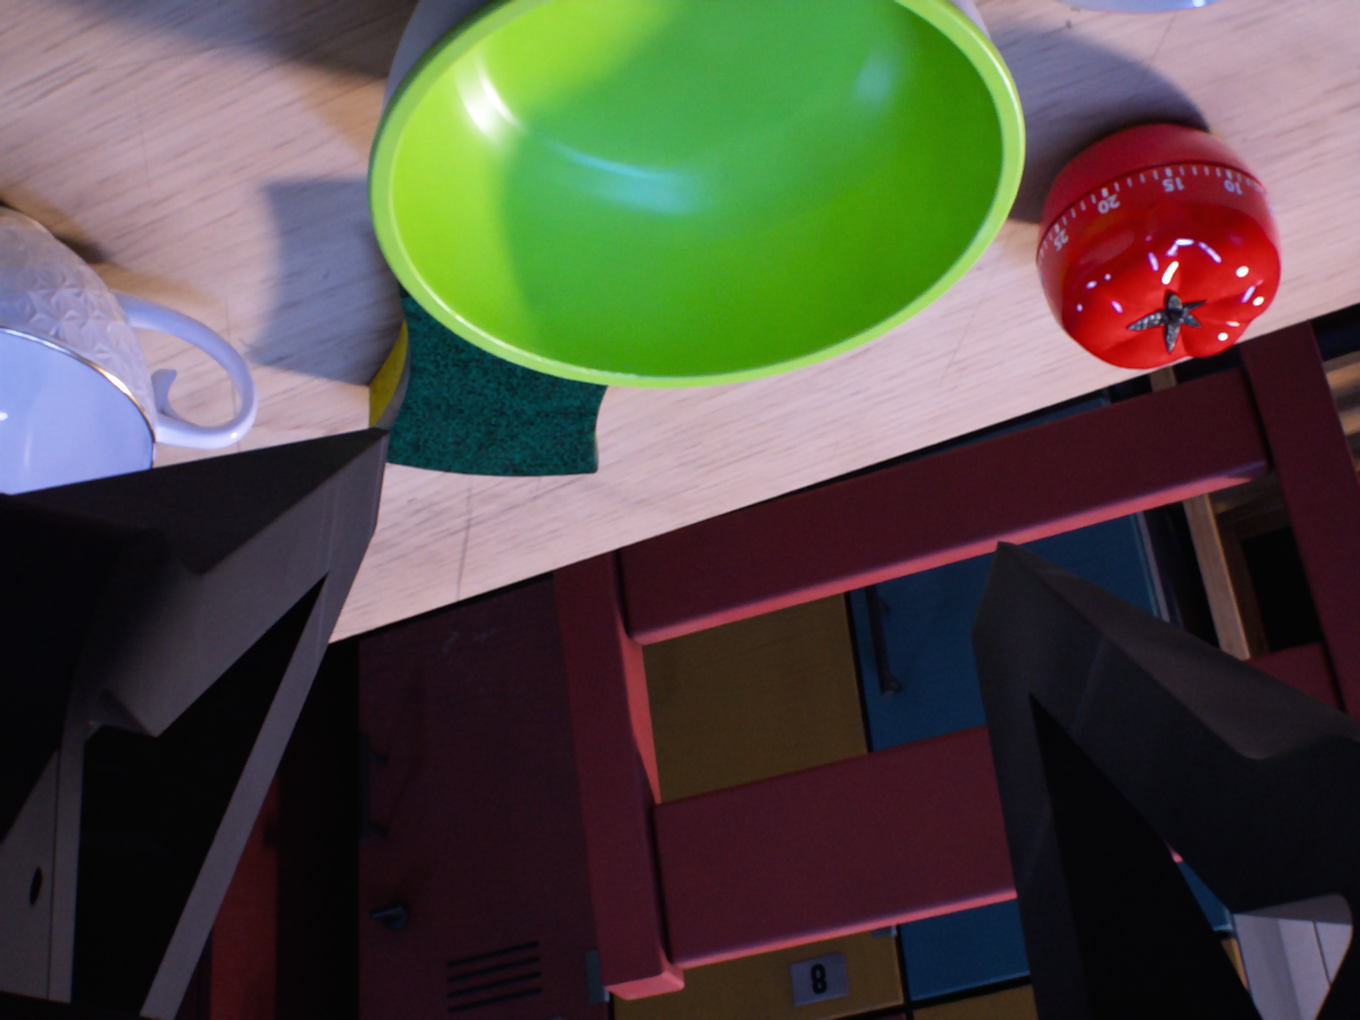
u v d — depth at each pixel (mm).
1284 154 495
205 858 132
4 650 94
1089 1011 137
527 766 1913
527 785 1903
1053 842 149
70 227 477
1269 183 505
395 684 2044
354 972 2085
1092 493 801
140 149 455
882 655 1730
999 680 166
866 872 779
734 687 1840
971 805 772
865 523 837
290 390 549
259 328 522
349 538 160
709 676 1860
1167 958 141
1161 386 1833
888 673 1721
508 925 1837
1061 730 156
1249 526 2004
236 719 141
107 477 132
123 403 488
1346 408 1815
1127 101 471
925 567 830
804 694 1800
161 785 136
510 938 1830
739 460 605
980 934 1609
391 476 595
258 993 1913
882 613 1793
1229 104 475
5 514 98
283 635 148
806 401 579
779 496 1955
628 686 849
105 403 493
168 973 128
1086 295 466
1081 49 454
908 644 1771
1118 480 798
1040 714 157
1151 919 144
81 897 128
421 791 1962
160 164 460
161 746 139
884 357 562
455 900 1880
